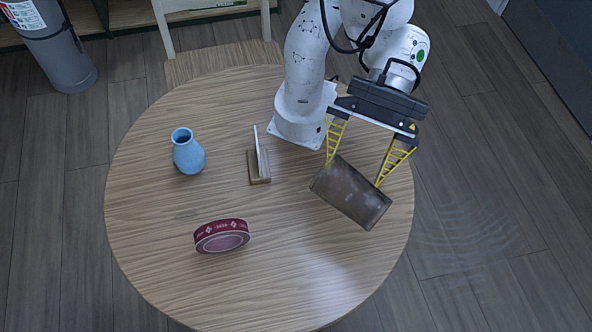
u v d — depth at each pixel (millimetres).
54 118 1909
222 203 881
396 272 1573
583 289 1553
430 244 1632
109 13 2171
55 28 1707
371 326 1473
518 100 2011
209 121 989
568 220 1695
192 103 1016
